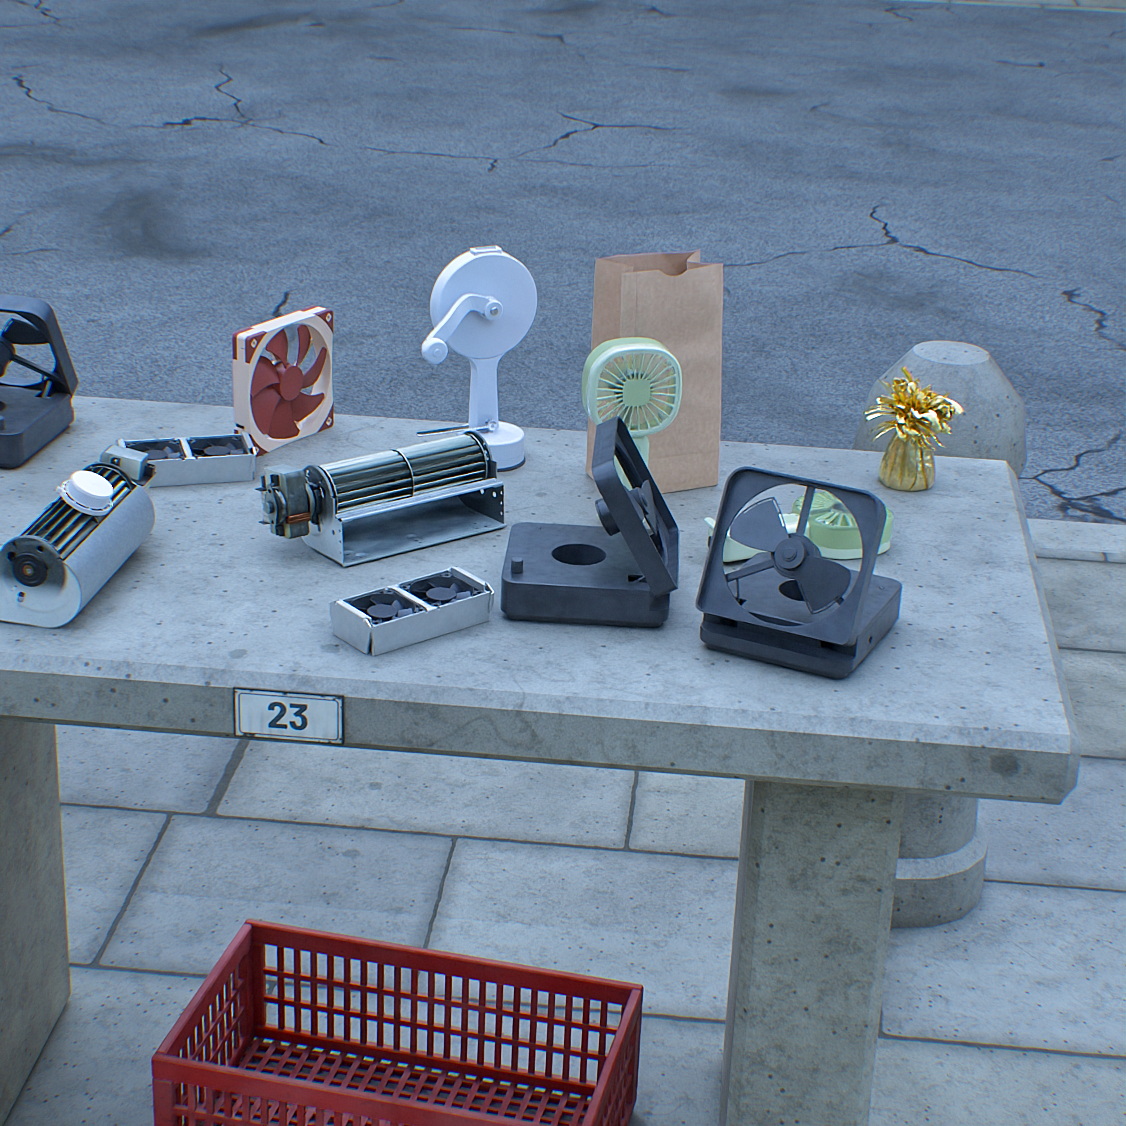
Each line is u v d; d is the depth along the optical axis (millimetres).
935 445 2891
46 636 2069
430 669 2038
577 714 1994
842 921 2144
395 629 2063
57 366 2526
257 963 2792
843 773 1992
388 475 2268
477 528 2339
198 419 2607
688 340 2404
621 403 2285
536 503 2412
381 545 2284
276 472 2221
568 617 2127
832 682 2045
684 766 2004
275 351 2489
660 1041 2884
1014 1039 2918
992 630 2161
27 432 2443
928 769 1982
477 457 2330
